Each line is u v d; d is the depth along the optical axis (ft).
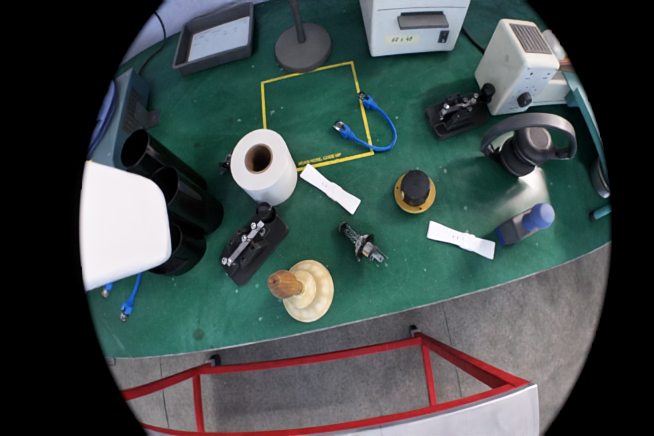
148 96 1.567
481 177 1.302
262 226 1.182
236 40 1.597
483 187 1.287
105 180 0.269
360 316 1.160
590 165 1.296
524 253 1.193
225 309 1.192
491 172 1.306
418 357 3.475
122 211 0.290
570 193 1.258
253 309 1.188
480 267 1.188
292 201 1.314
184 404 3.411
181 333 1.170
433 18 1.229
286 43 1.522
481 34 1.563
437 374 3.403
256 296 1.202
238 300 1.201
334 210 1.292
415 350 3.500
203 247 1.243
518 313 3.538
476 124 1.348
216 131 1.448
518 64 1.046
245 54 1.549
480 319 3.554
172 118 1.497
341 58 1.538
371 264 1.216
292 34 1.539
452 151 1.345
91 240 0.239
